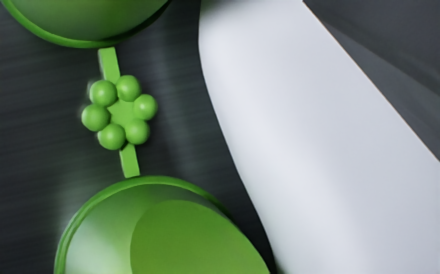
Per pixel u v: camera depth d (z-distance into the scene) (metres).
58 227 0.164
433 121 0.095
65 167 0.163
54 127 0.163
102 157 0.165
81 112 0.164
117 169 0.165
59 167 0.163
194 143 0.168
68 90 0.163
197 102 0.168
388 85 0.110
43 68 0.162
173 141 0.167
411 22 0.092
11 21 0.160
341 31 0.111
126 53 0.165
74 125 0.163
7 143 0.161
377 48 0.096
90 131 0.164
